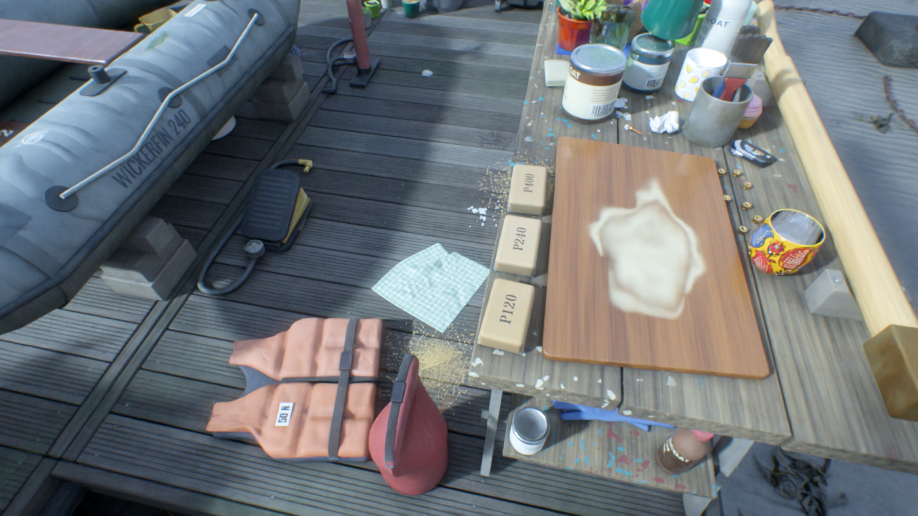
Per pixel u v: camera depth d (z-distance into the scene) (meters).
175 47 1.579
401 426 1.003
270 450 1.274
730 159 0.928
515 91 2.545
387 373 1.502
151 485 1.292
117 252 1.576
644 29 1.194
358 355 1.450
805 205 0.845
